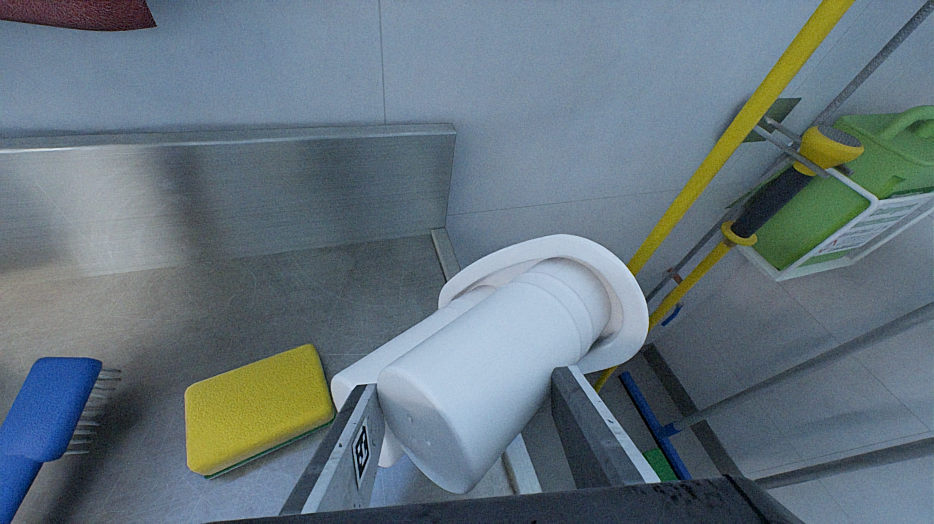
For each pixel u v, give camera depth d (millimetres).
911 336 715
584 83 399
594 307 143
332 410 294
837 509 878
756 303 991
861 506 832
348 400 110
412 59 326
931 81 590
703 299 1145
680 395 1280
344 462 86
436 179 402
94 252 347
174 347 331
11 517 223
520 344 114
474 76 355
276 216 377
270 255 413
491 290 195
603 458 77
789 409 949
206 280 381
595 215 604
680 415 1284
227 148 308
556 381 113
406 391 101
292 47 292
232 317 357
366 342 358
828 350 767
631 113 453
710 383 1165
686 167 575
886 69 533
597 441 82
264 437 263
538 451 1143
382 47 311
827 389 862
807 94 524
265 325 356
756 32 414
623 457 76
